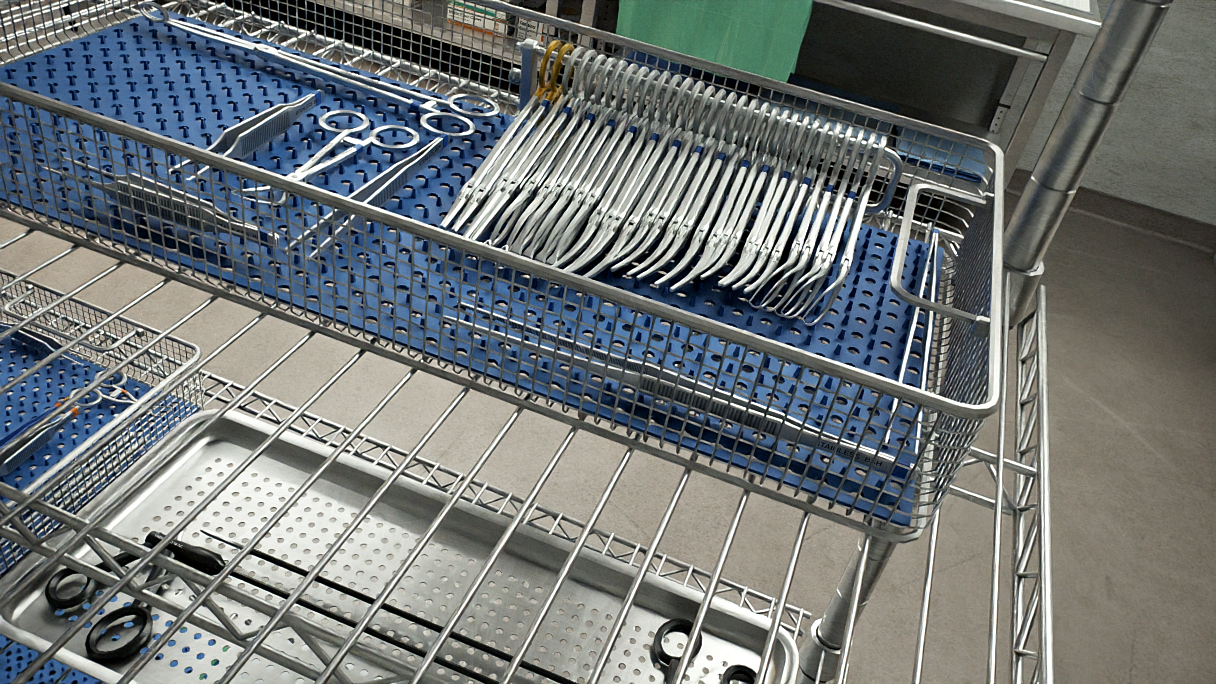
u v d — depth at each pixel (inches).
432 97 22.56
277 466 32.23
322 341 94.24
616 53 142.24
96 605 11.30
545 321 16.81
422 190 19.74
